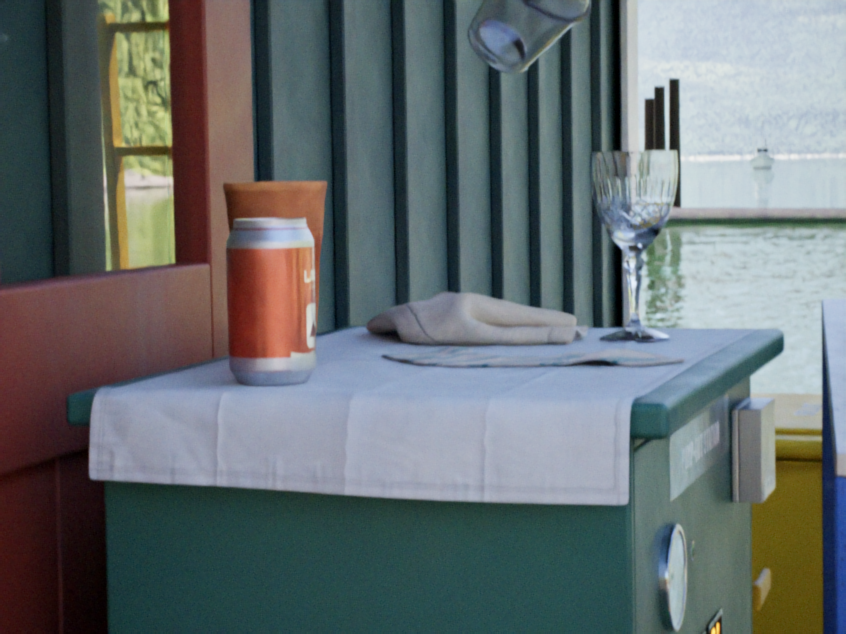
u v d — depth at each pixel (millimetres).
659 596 1559
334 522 1523
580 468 1433
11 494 1634
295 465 1495
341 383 1582
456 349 1772
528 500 1444
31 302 1642
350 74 2561
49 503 1695
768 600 3313
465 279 3064
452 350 1774
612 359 1675
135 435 1532
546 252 3551
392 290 2790
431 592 1505
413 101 2812
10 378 1610
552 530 1475
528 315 1914
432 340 1889
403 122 2784
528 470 1443
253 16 2304
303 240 1566
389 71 2773
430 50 2954
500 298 3280
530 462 1442
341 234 2557
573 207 3748
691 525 1699
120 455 1535
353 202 2574
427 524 1502
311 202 1684
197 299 1958
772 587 3309
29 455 1640
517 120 3433
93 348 1748
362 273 2669
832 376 1707
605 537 1464
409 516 1505
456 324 1876
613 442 1427
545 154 3540
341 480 1482
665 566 1558
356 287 2586
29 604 1663
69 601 1730
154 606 1569
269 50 2302
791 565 3297
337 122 2548
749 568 2020
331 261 2554
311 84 2483
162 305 1882
